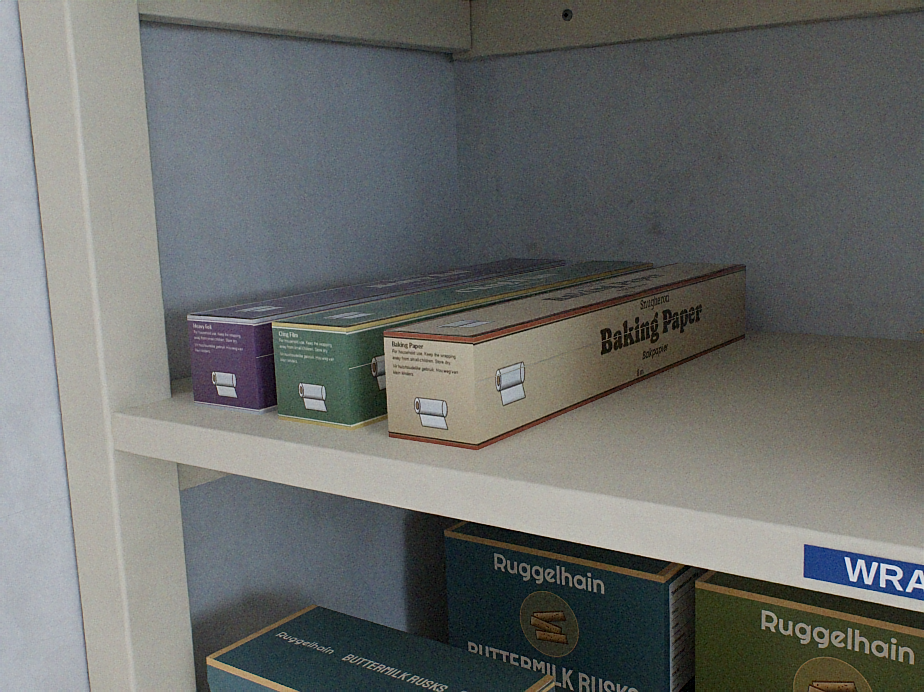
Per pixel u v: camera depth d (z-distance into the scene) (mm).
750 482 415
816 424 499
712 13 734
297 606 783
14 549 593
